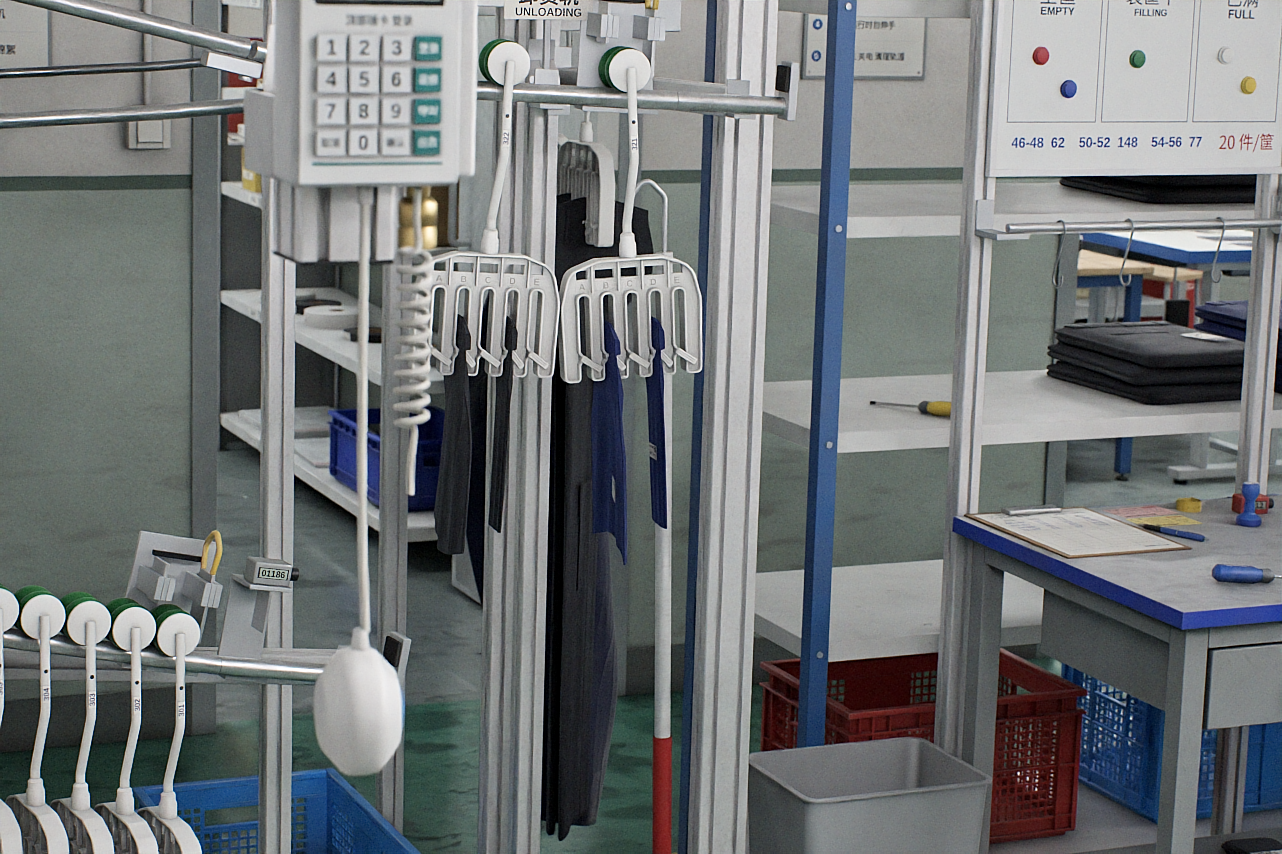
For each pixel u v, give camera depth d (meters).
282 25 1.616
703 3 6.130
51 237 5.646
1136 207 4.864
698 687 4.183
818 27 6.246
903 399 4.967
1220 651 4.055
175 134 5.710
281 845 4.137
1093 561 4.284
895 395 5.006
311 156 1.614
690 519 5.096
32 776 3.475
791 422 4.716
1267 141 4.701
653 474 3.790
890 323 6.464
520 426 4.197
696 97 3.680
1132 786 5.341
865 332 6.442
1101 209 4.811
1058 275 6.617
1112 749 5.298
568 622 4.578
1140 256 9.506
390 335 4.753
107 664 3.674
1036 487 6.707
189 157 5.730
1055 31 4.497
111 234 5.694
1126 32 4.551
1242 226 4.647
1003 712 4.993
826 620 4.677
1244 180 4.961
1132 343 5.059
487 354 3.664
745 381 4.095
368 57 1.613
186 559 3.545
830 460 4.625
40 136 5.600
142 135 5.648
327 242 1.695
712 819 4.214
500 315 3.674
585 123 4.555
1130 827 5.159
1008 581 5.166
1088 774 5.363
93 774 5.666
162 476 5.829
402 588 4.846
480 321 3.658
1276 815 5.254
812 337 6.388
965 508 4.606
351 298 8.861
